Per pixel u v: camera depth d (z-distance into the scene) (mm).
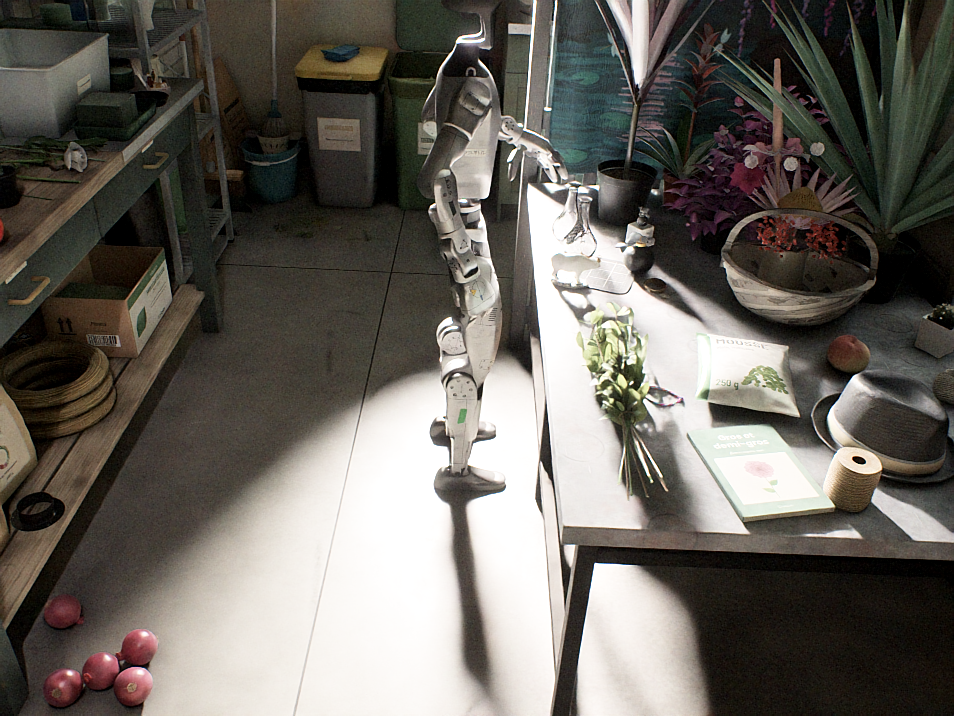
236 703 1791
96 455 2185
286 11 4082
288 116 4358
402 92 3713
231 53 4191
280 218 3903
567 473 1490
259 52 4187
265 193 3996
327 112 3779
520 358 2991
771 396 1658
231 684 1829
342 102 3752
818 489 1467
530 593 2085
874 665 1952
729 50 2451
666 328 1937
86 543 2153
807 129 1882
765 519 1414
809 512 1426
